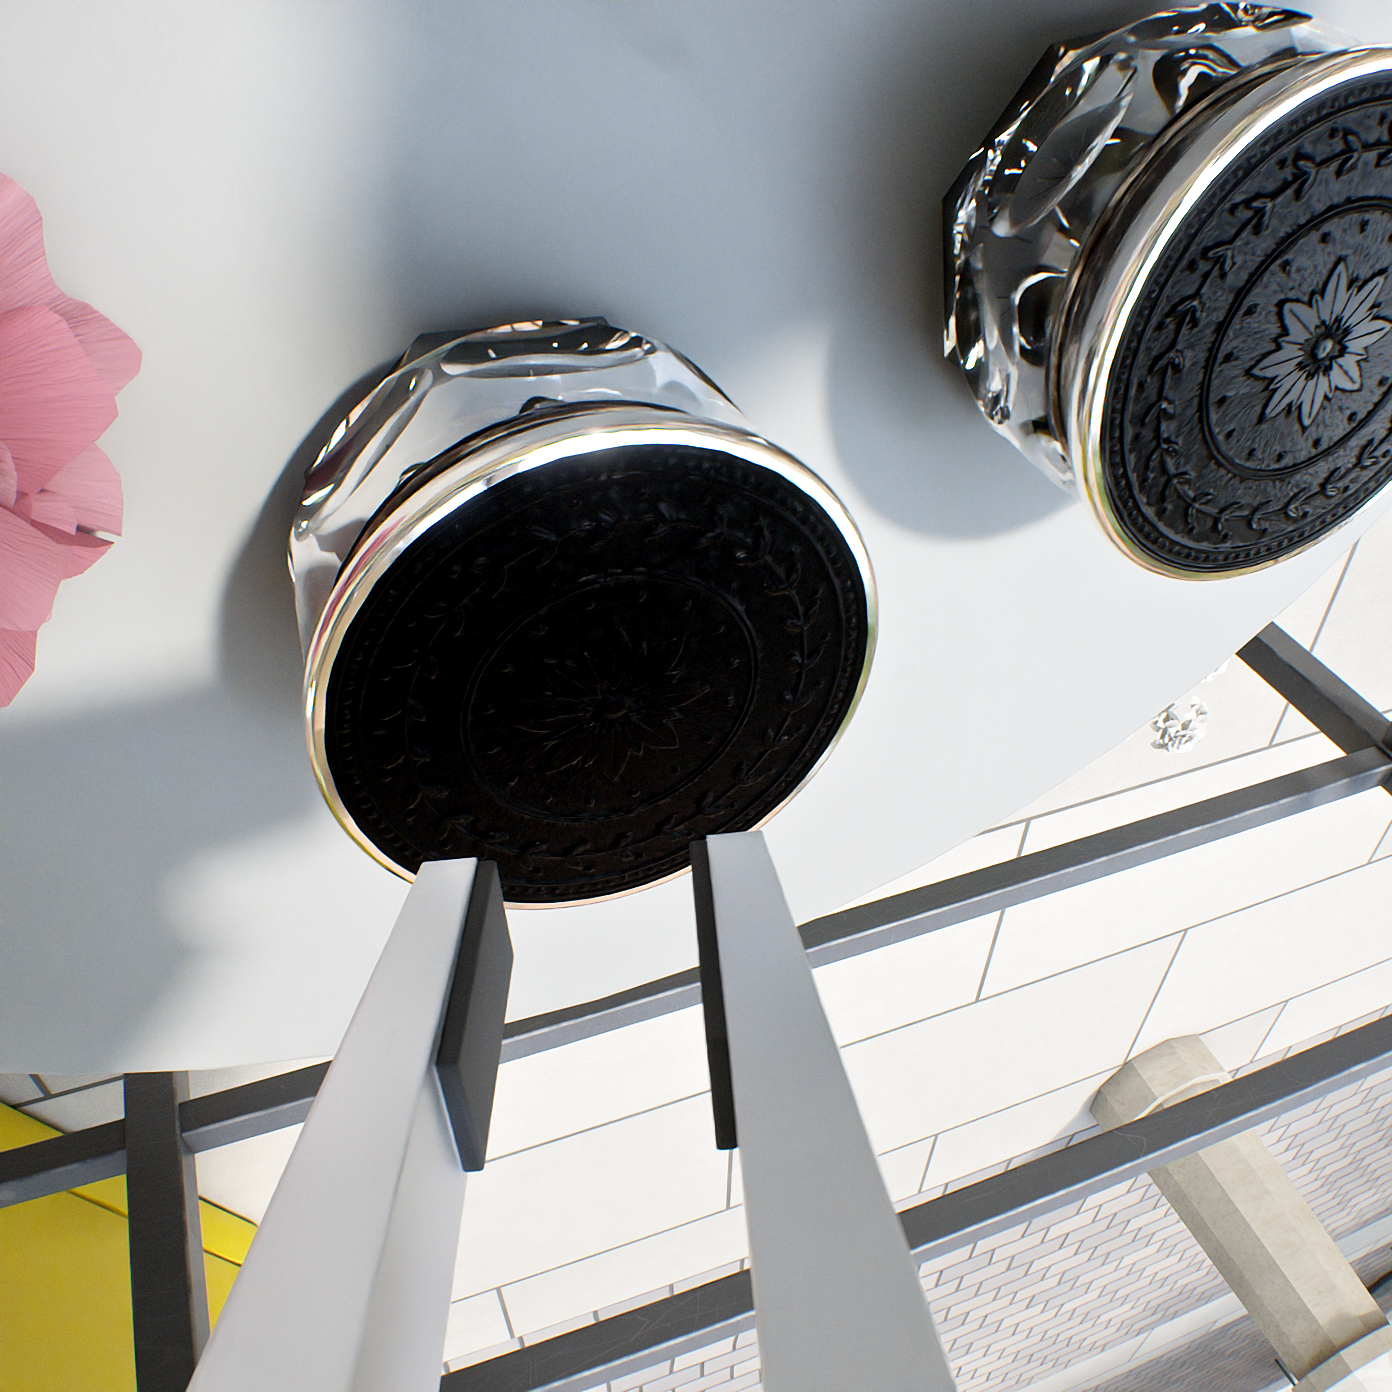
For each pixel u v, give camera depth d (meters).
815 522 0.166
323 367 0.182
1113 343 0.162
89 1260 1.309
